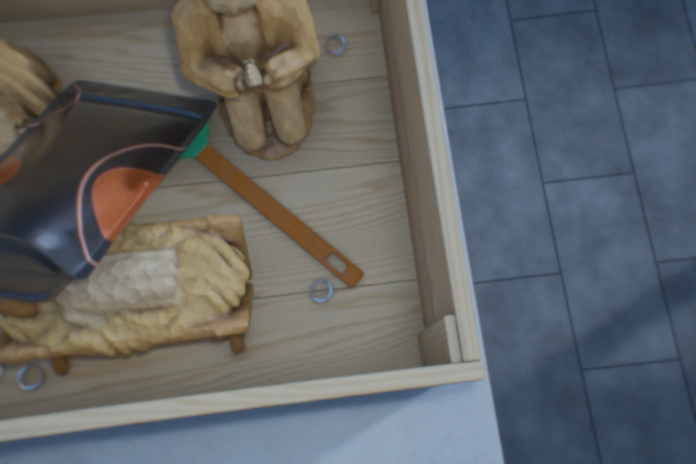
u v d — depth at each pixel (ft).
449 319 1.303
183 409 1.255
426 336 1.610
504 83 4.683
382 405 1.794
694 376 4.178
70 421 1.250
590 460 4.053
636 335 4.241
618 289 4.315
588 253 4.375
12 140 1.732
